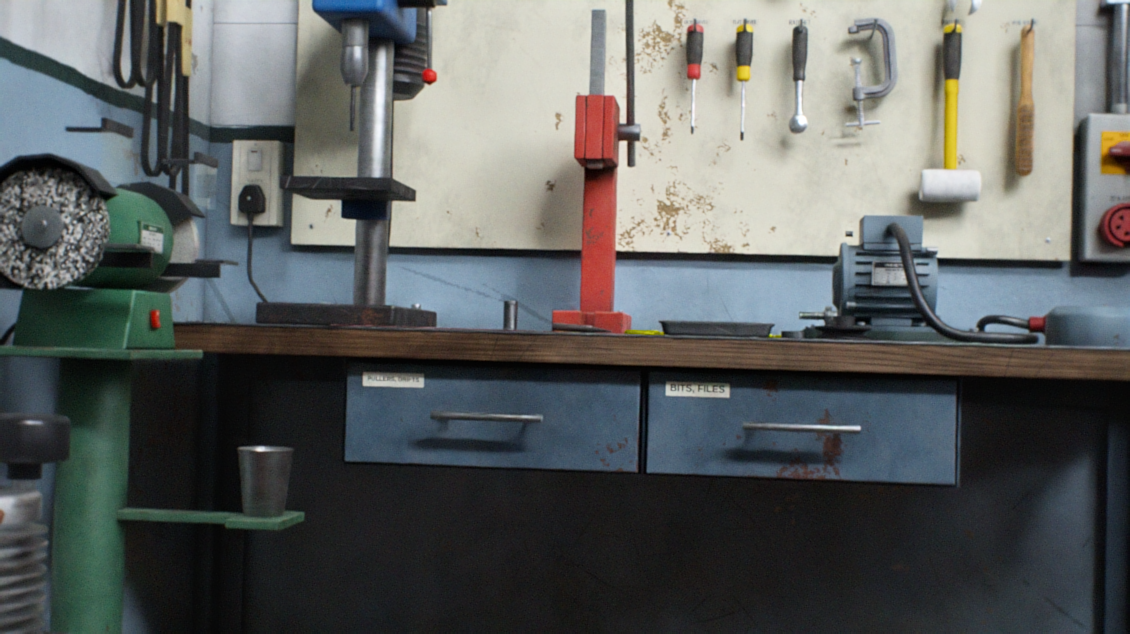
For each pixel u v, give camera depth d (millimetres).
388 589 2806
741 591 2728
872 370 2043
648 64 2745
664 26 2743
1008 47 2669
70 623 1872
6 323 2094
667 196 2734
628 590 2752
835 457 2072
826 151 2702
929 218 2677
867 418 2068
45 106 2195
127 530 2533
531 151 2766
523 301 2791
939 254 2673
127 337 1840
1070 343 2263
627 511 2757
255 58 2865
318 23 2821
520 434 2125
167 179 2668
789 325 2731
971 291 2694
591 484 2766
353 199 2464
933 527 2691
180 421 2761
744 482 2733
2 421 1366
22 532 1304
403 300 2818
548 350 2097
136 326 1865
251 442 2845
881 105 2693
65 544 1878
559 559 2769
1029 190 2658
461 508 2793
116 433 1898
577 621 2762
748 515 2730
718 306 2747
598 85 2525
